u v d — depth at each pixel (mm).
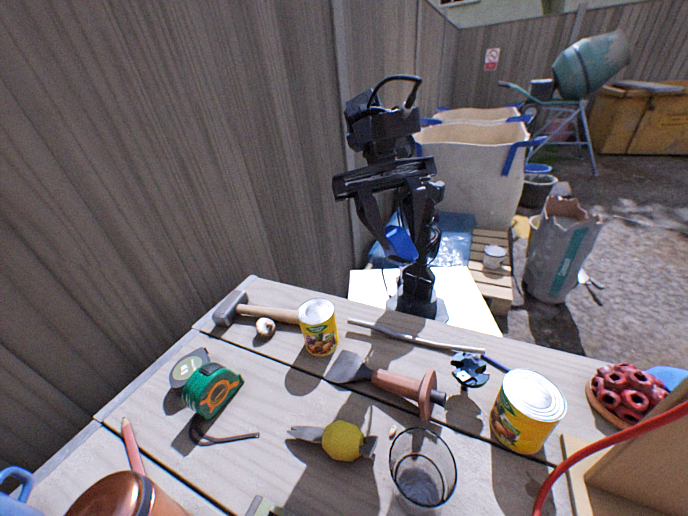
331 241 1494
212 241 787
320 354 571
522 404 366
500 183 1973
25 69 420
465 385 442
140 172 589
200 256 754
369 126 361
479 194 2057
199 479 411
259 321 629
